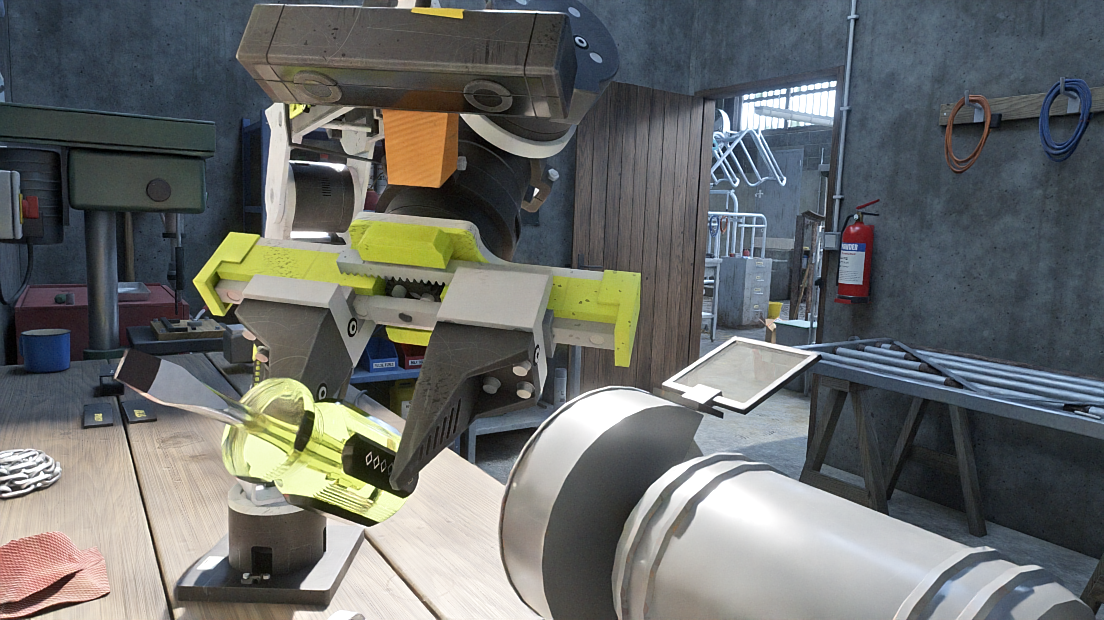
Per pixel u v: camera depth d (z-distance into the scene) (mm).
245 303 290
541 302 277
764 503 387
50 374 1546
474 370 262
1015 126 3109
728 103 14156
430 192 313
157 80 3113
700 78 4636
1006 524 3194
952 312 3358
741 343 611
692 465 434
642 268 4473
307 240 627
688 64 4697
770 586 346
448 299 280
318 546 734
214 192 3284
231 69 3262
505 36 257
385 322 325
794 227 12880
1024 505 3130
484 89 263
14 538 794
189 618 653
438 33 262
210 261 320
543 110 271
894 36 3547
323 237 635
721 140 9837
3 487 892
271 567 719
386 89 276
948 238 3362
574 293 292
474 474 1040
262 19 277
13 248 2645
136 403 1326
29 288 2686
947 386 2476
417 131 291
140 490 967
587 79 301
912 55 3475
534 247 4233
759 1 4224
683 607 379
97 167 1900
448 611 679
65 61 2932
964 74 3277
